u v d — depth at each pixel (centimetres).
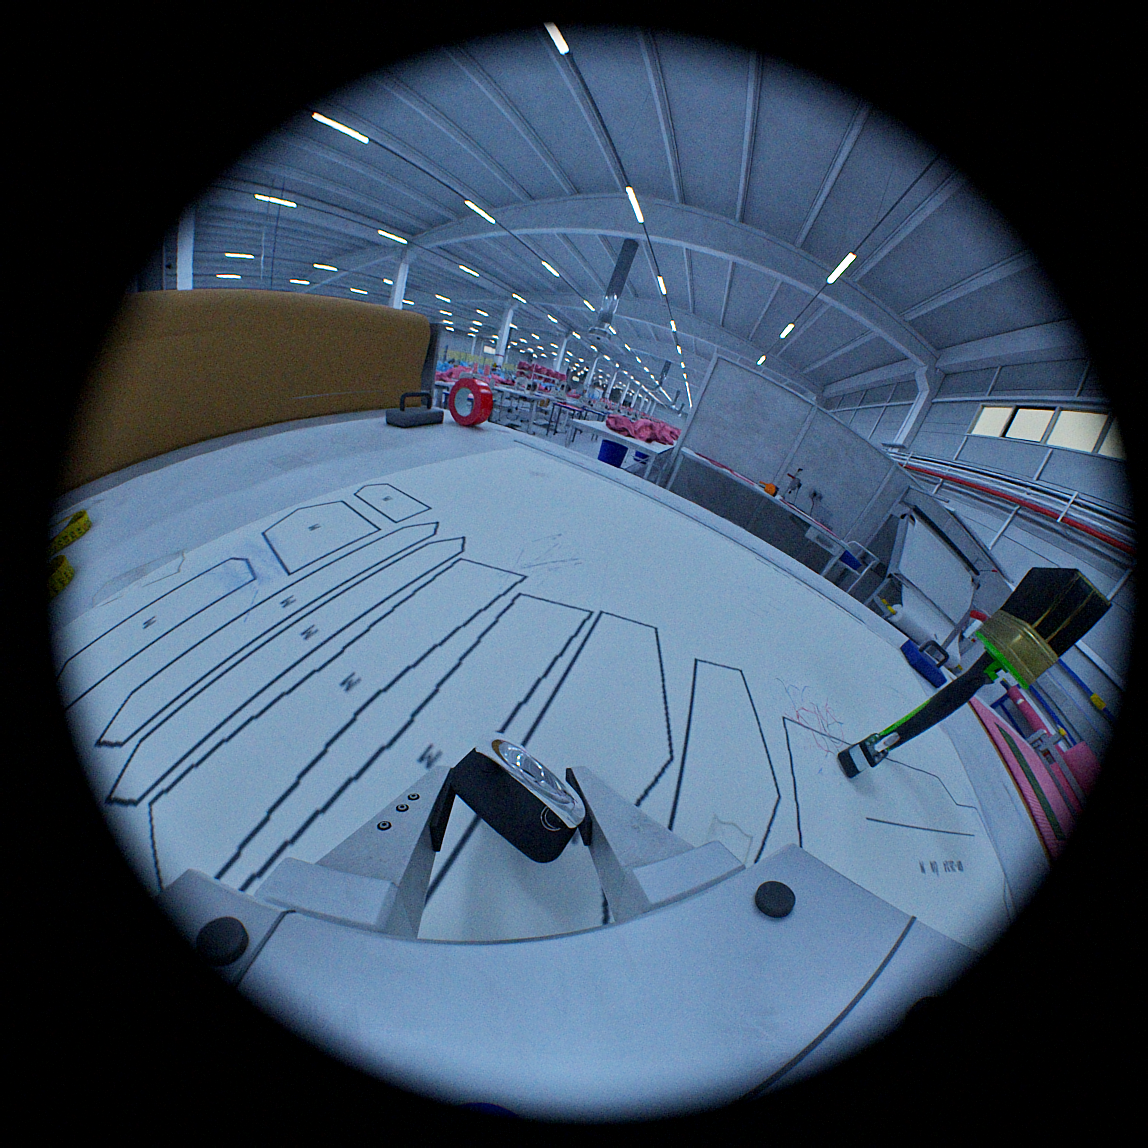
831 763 15.5
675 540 40.8
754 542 57.3
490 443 54.4
